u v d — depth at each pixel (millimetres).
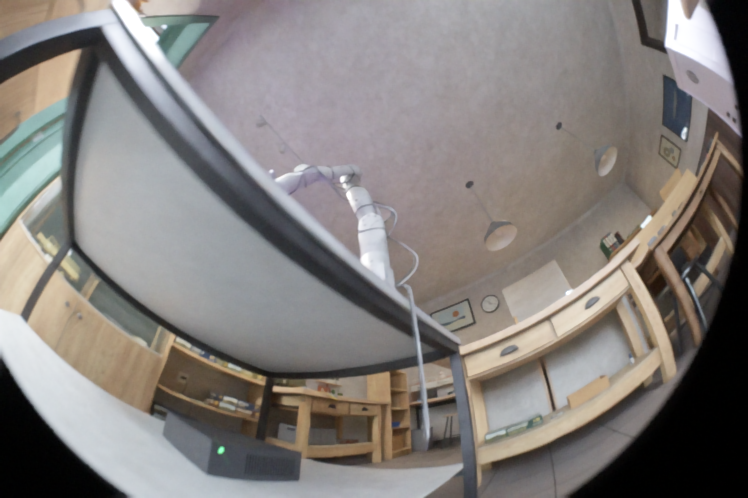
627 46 1240
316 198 2582
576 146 2128
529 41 1629
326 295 557
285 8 1636
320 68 1898
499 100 1955
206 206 419
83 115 304
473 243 2934
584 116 1923
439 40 1733
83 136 340
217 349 1024
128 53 240
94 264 684
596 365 518
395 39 1755
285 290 555
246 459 269
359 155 2305
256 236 453
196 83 1943
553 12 1427
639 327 416
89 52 211
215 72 1898
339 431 1548
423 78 1910
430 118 2090
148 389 599
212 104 2057
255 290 568
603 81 1661
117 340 648
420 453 1251
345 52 1826
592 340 666
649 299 340
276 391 1330
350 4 1621
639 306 386
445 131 2147
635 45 1089
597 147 2105
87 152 363
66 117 267
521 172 2346
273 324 688
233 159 363
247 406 1082
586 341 696
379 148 2261
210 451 228
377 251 728
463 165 2326
